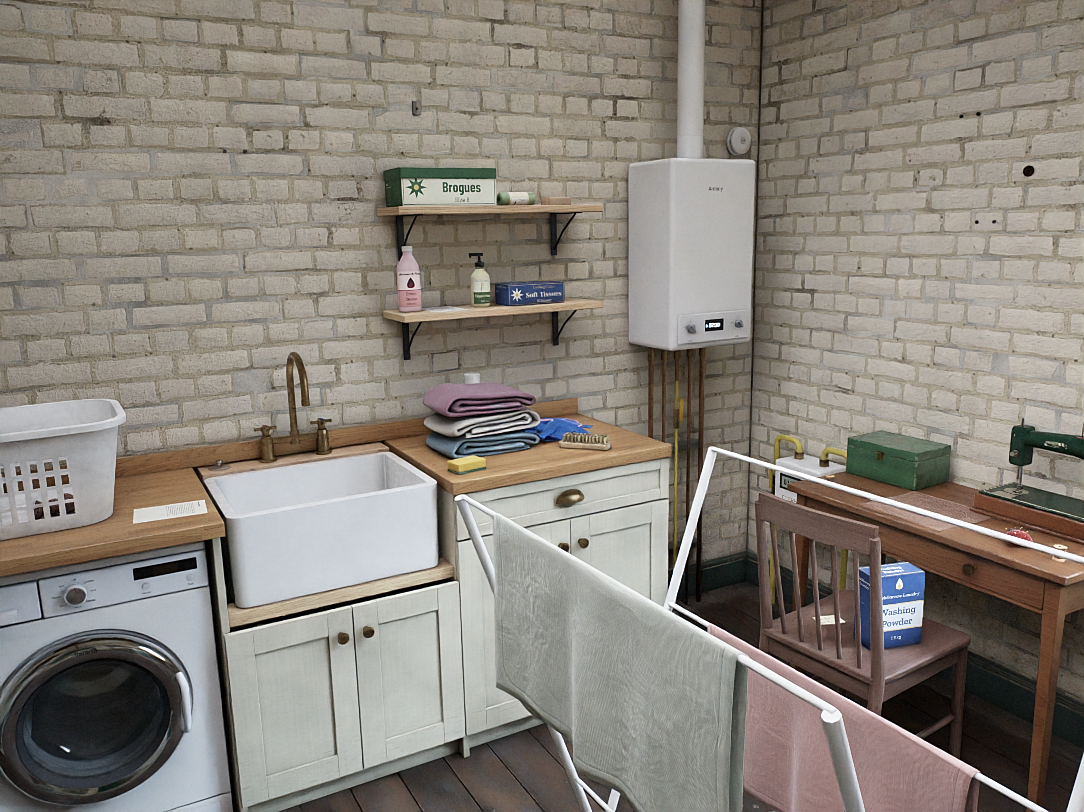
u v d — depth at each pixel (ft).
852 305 10.742
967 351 9.445
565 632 3.022
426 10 9.335
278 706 7.750
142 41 8.094
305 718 7.896
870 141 10.222
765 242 11.945
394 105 9.341
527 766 8.693
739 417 12.520
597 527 9.103
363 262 9.452
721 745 2.325
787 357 11.832
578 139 10.492
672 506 12.175
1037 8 8.351
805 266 11.357
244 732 7.610
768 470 12.431
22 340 8.031
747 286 10.922
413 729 8.465
